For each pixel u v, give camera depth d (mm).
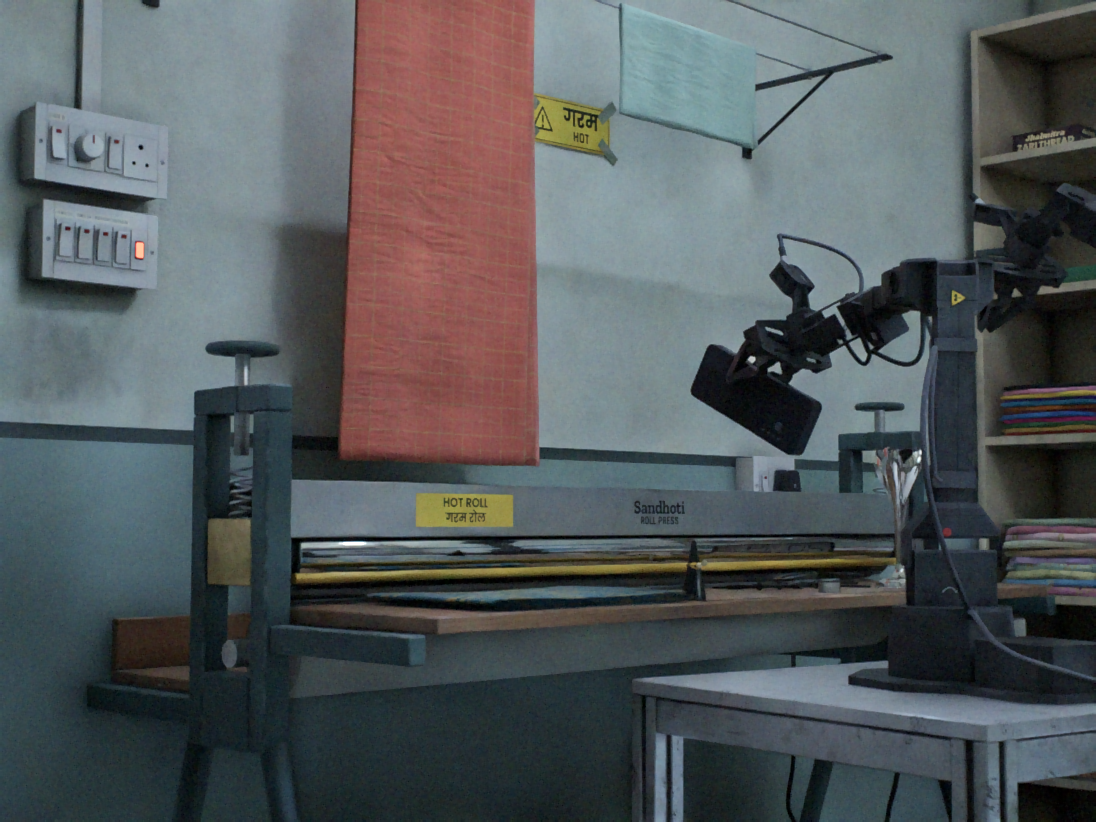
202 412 1871
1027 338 3716
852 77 3341
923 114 3528
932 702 1534
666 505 2255
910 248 3465
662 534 2247
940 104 3579
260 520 1779
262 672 1762
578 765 2677
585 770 2688
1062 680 1528
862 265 3334
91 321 2087
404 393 2245
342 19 2402
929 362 1666
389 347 2226
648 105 2650
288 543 1790
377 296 2219
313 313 2338
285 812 1735
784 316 3137
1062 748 1432
